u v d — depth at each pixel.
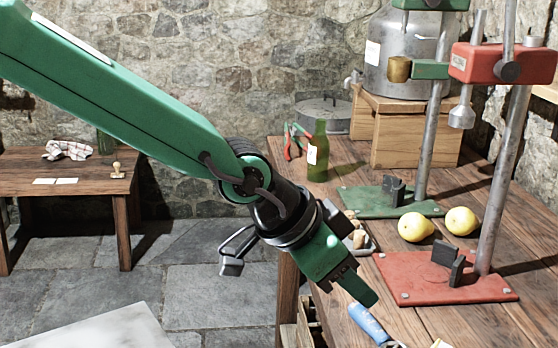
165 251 2.678
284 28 2.635
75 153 2.546
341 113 2.286
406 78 1.192
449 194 1.410
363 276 1.043
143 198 2.911
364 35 2.700
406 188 1.404
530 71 0.842
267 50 2.667
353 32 2.685
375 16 1.503
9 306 2.238
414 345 0.867
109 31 2.534
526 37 0.864
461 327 0.913
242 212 3.023
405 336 0.886
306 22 2.639
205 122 0.474
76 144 2.619
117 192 2.301
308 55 2.705
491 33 1.624
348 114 2.290
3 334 2.080
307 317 1.811
